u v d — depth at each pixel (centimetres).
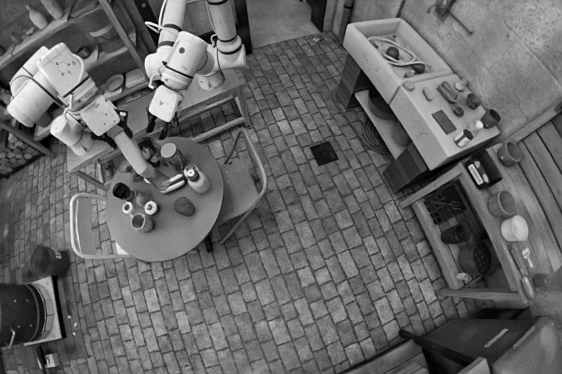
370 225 179.9
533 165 98.0
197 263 173.9
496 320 107.4
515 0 72.3
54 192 198.3
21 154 192.4
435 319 153.1
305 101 220.7
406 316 155.7
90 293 166.0
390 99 140.9
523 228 89.1
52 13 111.2
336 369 145.8
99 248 178.9
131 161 74.0
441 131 115.2
